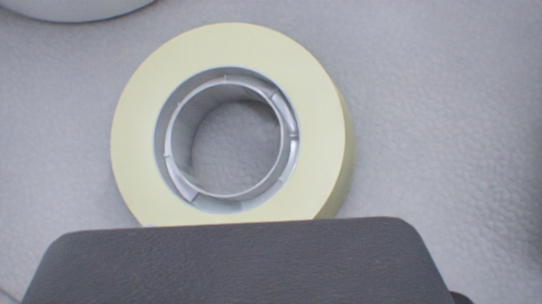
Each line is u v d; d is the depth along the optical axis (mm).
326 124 299
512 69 312
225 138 324
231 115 324
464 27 316
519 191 308
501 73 313
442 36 317
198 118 322
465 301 190
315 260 100
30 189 332
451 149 312
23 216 331
